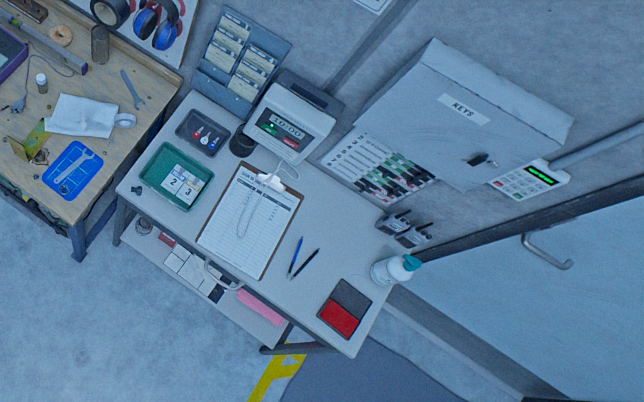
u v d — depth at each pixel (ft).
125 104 6.043
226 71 5.166
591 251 4.667
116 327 8.017
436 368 7.901
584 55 3.035
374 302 5.268
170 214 5.539
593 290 5.044
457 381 7.843
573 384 6.629
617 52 2.905
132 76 6.170
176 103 6.624
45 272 8.280
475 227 4.882
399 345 8.006
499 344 7.021
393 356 7.918
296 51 4.530
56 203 5.623
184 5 4.784
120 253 8.406
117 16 5.155
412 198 5.137
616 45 2.880
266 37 4.581
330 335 5.150
